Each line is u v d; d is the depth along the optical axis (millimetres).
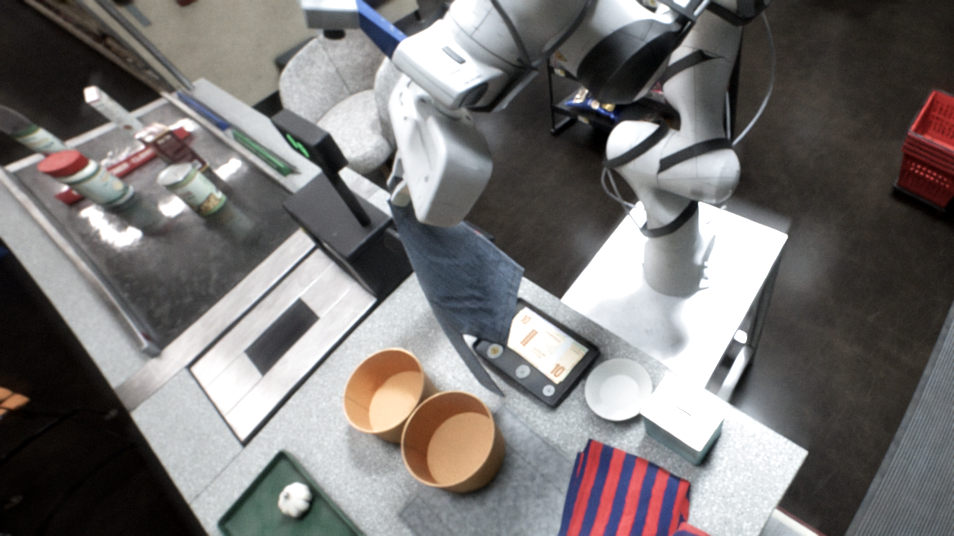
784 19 3054
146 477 1619
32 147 1159
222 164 1201
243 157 1214
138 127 1265
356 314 903
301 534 688
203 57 2332
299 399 813
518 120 2553
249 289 953
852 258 1991
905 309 1860
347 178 1113
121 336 908
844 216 2108
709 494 713
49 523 1414
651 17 423
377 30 315
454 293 579
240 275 976
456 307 591
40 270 1023
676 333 1077
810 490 1541
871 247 2017
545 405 793
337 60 1866
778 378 1740
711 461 738
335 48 1835
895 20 3068
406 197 459
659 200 920
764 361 1775
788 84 2632
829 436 1626
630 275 1159
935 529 1445
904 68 2734
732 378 1595
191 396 825
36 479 1633
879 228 2069
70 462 1663
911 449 1580
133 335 870
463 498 717
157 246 1046
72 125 2958
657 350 1059
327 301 923
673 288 1108
